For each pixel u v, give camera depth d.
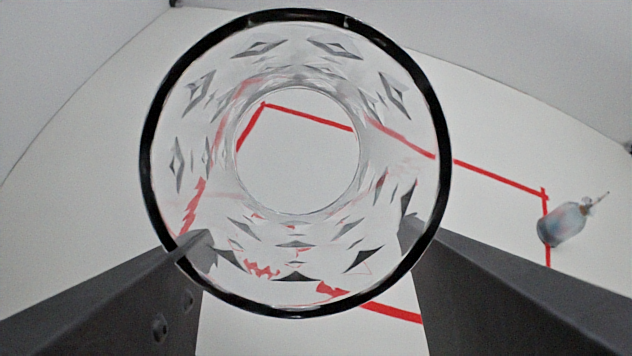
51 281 0.302
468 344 0.052
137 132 0.448
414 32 0.577
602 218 0.401
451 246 0.065
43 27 0.366
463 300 0.056
